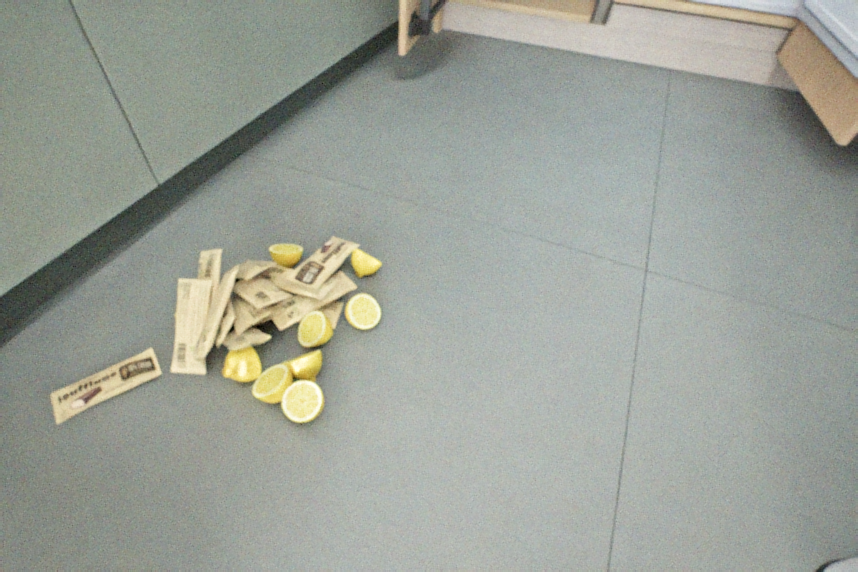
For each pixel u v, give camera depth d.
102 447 0.621
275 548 0.544
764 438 0.657
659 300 0.834
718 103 1.399
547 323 0.791
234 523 0.562
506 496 0.593
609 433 0.656
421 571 0.532
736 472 0.622
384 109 1.314
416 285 0.843
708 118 1.330
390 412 0.669
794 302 0.840
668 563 0.545
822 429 0.668
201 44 0.840
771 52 1.429
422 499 0.588
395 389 0.696
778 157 1.190
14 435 0.629
